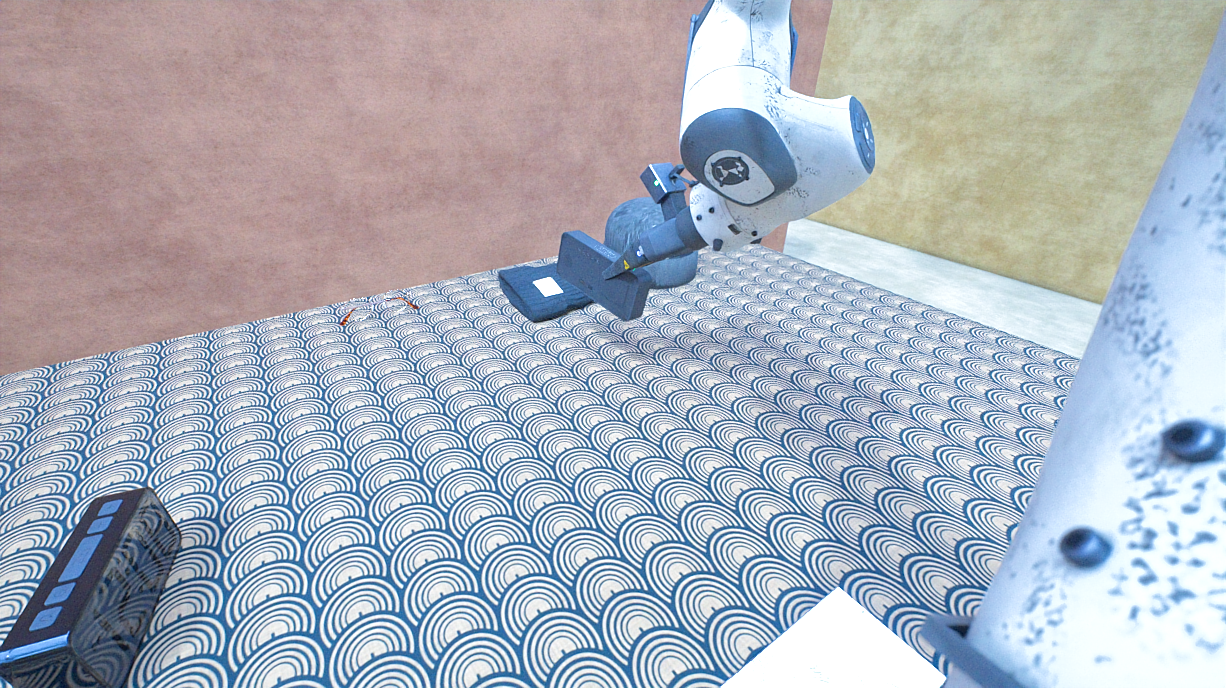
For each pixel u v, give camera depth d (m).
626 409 0.729
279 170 0.986
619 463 0.633
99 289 0.916
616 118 1.339
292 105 0.953
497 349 0.870
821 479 0.614
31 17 0.741
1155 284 0.093
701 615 0.464
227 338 0.890
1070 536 0.078
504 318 0.970
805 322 0.971
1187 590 0.064
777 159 0.431
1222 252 0.082
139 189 0.887
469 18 1.050
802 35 1.566
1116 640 0.066
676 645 0.440
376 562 0.507
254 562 0.506
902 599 0.480
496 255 1.322
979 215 3.389
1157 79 2.575
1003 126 3.146
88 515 0.451
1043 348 0.897
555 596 0.478
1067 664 0.070
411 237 1.181
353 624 0.453
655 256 0.602
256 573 0.495
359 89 0.999
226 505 0.568
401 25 0.991
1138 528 0.073
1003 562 0.102
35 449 0.642
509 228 1.308
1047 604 0.077
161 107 0.857
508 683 0.412
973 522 0.560
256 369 0.806
